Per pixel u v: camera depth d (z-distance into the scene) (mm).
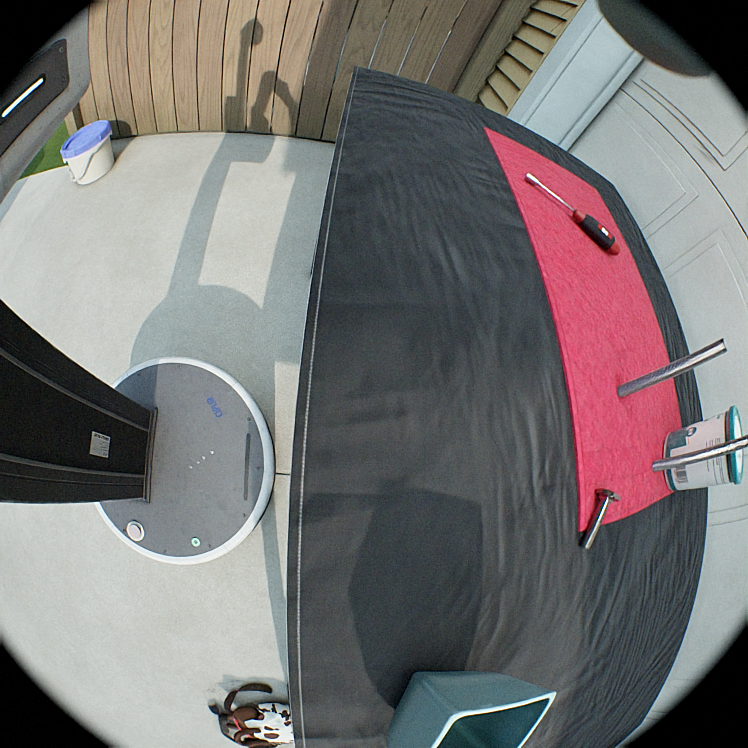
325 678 151
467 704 99
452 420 244
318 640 163
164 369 689
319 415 219
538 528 231
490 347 278
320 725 130
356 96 399
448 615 189
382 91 430
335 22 777
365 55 956
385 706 148
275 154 1363
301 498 197
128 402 515
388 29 814
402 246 292
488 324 287
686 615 239
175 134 1276
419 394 244
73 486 306
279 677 656
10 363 186
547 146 553
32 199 907
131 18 424
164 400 666
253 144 1360
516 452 250
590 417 283
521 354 287
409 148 365
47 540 570
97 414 395
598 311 350
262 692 613
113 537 680
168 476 612
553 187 448
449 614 189
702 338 437
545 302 325
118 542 681
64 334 822
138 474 548
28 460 210
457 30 778
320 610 172
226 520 618
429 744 80
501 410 259
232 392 719
